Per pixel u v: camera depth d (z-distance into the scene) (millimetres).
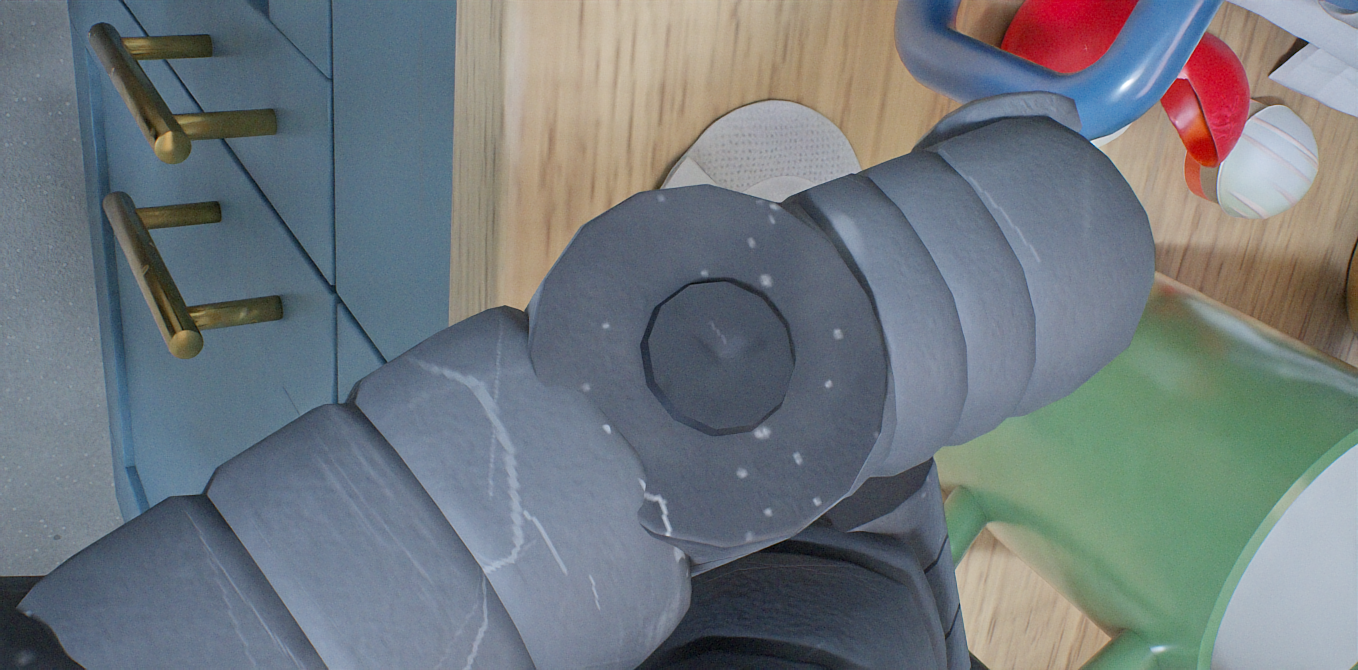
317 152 435
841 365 52
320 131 429
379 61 368
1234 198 338
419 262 362
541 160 252
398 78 356
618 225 51
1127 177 339
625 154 261
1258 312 395
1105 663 280
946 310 55
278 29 460
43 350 1130
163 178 701
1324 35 319
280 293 508
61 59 1042
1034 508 301
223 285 643
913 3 240
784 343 51
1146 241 60
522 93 245
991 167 58
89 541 1225
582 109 252
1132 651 280
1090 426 289
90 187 986
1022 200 57
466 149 265
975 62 224
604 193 262
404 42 348
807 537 65
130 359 985
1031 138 60
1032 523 303
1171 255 362
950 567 71
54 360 1139
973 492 322
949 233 56
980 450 314
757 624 59
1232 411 271
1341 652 307
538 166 252
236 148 539
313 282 463
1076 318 58
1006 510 311
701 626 60
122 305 982
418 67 342
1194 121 332
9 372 1124
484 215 262
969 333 56
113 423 1070
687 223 52
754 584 62
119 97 797
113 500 1220
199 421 757
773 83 272
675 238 51
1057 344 58
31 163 1063
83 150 992
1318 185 383
